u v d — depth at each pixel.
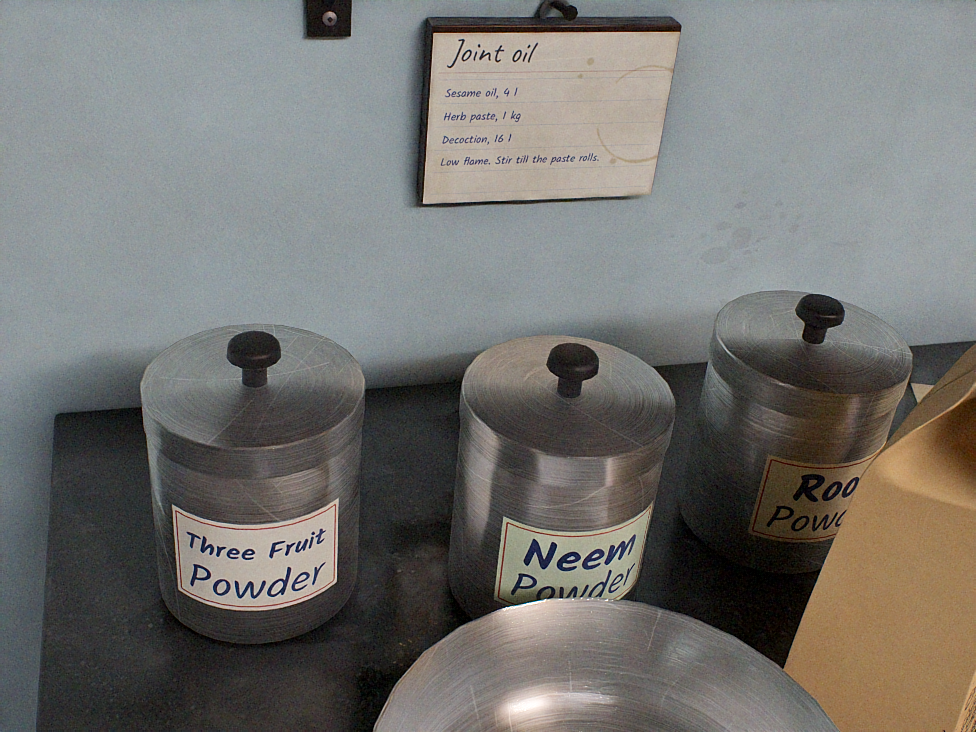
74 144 0.667
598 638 0.560
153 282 0.725
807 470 0.638
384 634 0.619
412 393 0.803
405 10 0.672
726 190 0.795
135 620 0.614
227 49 0.659
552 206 0.766
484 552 0.600
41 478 0.783
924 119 0.804
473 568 0.612
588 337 0.833
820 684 0.547
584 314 0.821
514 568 0.592
